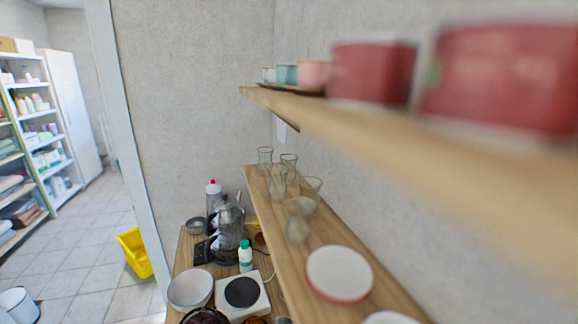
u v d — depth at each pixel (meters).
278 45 0.849
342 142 0.139
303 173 0.709
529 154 0.090
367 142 0.115
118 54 0.730
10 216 1.757
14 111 1.780
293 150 0.784
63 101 2.465
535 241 0.050
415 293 0.306
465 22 0.103
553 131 0.090
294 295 0.310
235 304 0.627
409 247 0.314
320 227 0.466
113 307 1.391
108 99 0.762
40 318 1.242
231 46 0.856
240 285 0.692
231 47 0.858
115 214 2.391
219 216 0.785
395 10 0.297
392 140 0.099
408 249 0.316
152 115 0.849
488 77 0.098
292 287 0.323
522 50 0.086
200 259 0.826
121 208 2.512
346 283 0.317
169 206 1.021
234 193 1.121
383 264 0.372
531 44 0.084
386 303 0.301
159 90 0.825
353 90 0.200
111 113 0.783
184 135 0.925
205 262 0.826
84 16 2.845
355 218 0.447
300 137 0.707
